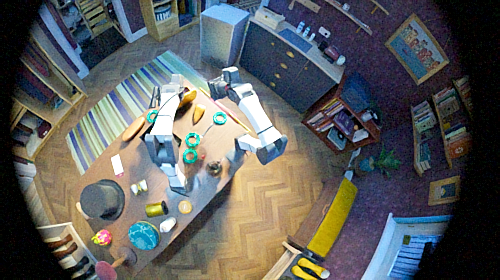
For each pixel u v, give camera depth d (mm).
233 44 1829
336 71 1454
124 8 1599
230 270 1191
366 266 632
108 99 1692
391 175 1125
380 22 937
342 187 1365
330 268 909
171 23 2108
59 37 938
